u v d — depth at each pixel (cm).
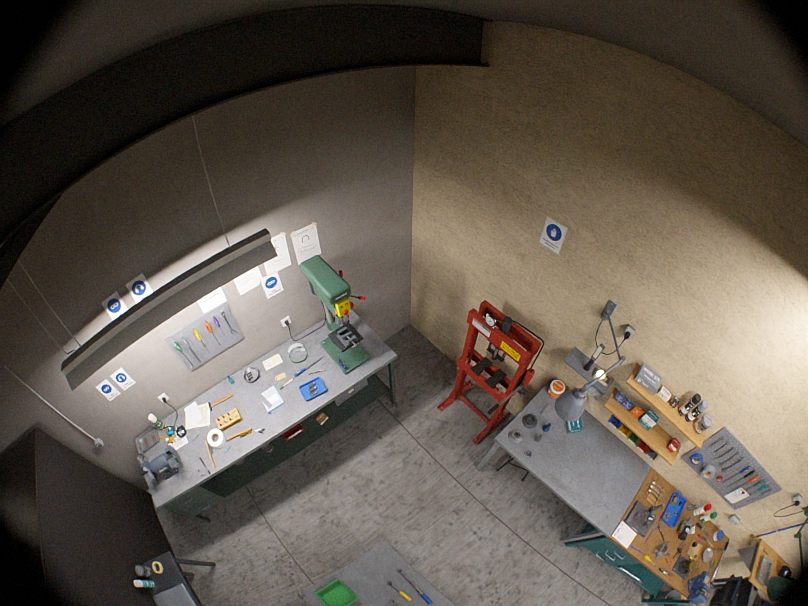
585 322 202.7
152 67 57.2
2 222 34.7
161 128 72.3
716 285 112.0
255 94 138.9
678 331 143.4
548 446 217.2
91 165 60.3
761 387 96.2
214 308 204.9
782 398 82.0
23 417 85.4
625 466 197.9
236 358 247.0
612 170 137.2
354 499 265.5
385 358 271.0
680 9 20.4
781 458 81.1
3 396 68.7
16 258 39.4
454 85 182.7
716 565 106.9
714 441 133.1
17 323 74.4
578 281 192.8
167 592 110.0
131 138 68.8
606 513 173.5
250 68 86.8
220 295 204.6
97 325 132.5
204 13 41.9
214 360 229.9
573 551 218.8
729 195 86.6
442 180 244.6
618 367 193.3
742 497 109.7
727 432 122.3
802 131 30.4
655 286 147.1
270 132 162.5
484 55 151.5
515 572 211.7
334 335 248.0
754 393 101.4
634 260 152.3
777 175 58.0
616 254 160.8
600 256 170.7
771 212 68.4
